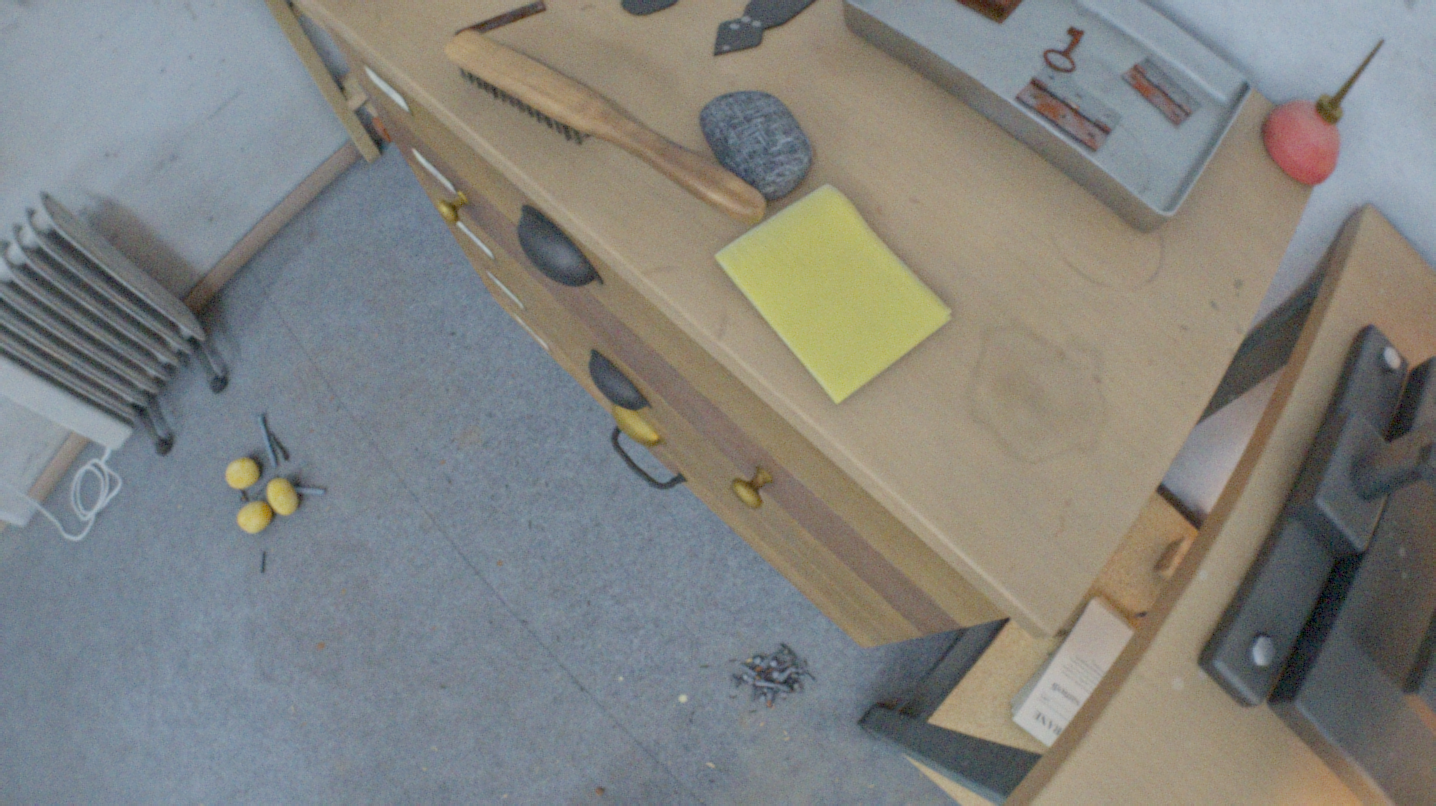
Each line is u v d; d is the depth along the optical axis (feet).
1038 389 1.347
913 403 1.346
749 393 1.647
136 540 4.132
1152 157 1.532
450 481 4.235
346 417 4.406
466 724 3.750
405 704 3.786
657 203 1.512
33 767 3.478
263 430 4.346
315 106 4.520
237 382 4.525
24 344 3.033
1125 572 3.296
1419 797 0.884
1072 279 1.427
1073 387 1.347
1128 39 1.677
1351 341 1.399
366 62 2.110
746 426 1.895
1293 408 1.348
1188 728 1.140
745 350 1.391
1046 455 1.303
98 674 3.781
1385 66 1.283
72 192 3.262
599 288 1.981
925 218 1.483
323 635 3.923
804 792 3.596
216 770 3.597
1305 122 1.423
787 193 1.483
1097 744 1.145
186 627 3.924
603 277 1.857
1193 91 1.614
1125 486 1.276
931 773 3.023
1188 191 1.370
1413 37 1.155
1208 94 1.609
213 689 3.786
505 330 4.574
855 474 1.361
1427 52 1.145
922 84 1.615
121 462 4.341
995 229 1.471
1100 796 1.111
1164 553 3.304
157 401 4.502
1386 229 1.513
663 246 1.475
